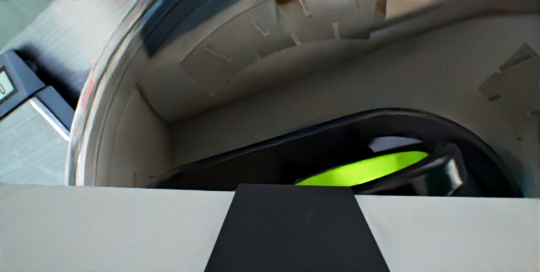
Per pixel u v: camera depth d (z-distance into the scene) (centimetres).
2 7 78.7
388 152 10.3
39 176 61.0
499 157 10.6
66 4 47.5
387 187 6.3
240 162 12.7
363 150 12.1
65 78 55.3
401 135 11.2
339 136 11.8
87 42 50.4
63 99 56.0
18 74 52.0
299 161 12.1
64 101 56.0
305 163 12.1
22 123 53.7
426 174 6.5
